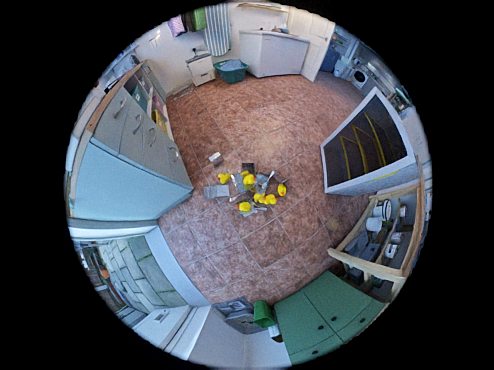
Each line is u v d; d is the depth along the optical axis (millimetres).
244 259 796
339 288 412
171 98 1165
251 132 1001
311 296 523
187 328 299
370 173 386
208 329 357
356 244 628
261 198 810
